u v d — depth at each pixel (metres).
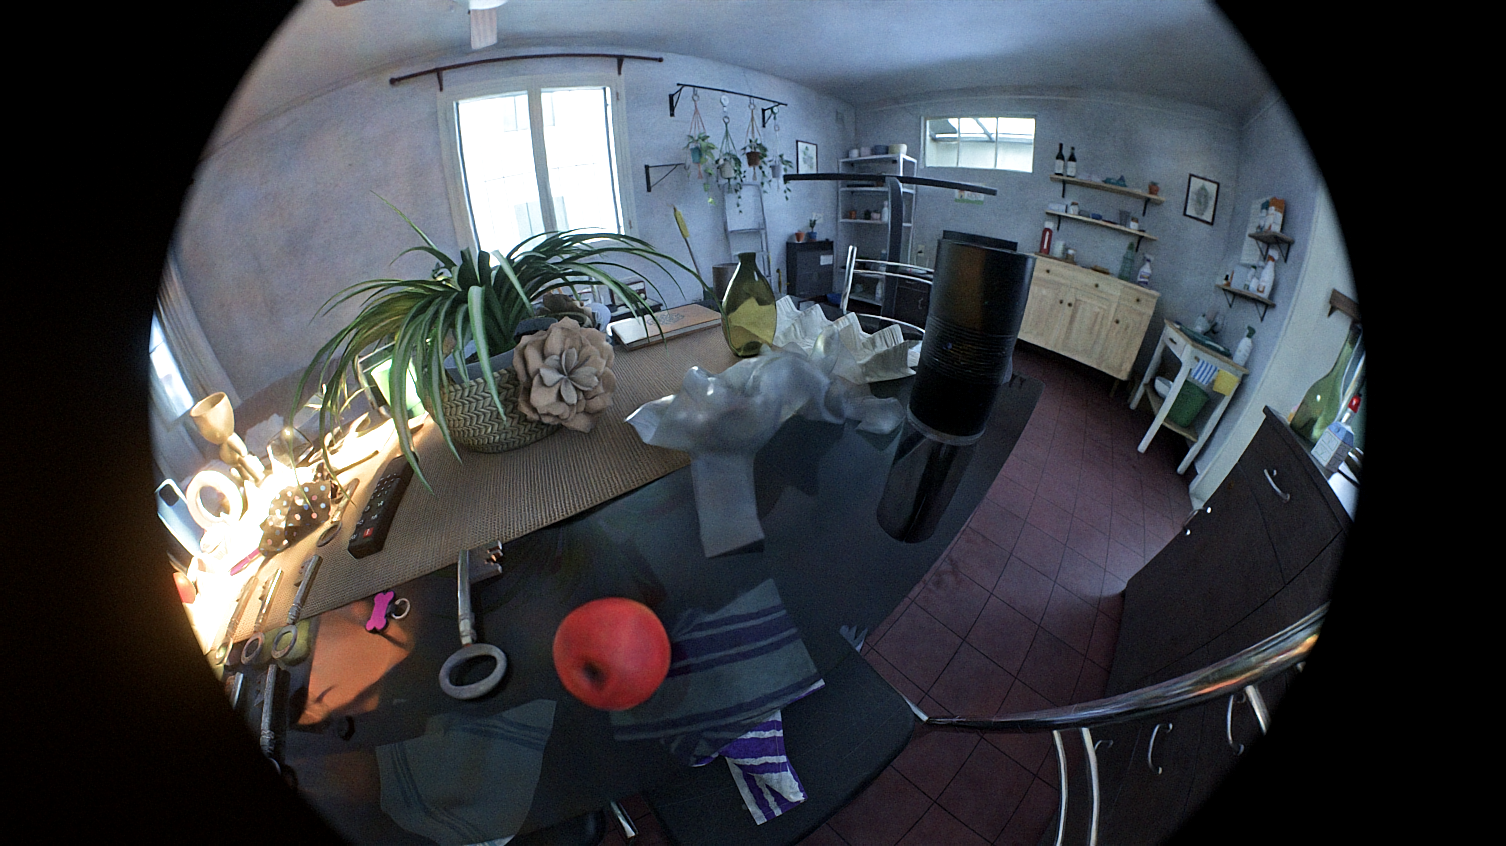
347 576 0.132
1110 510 0.867
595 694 0.095
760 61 1.767
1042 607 0.650
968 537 0.937
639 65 1.452
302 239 0.600
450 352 0.339
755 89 2.014
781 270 3.087
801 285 3.114
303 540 0.137
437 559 0.179
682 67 1.616
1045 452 1.245
